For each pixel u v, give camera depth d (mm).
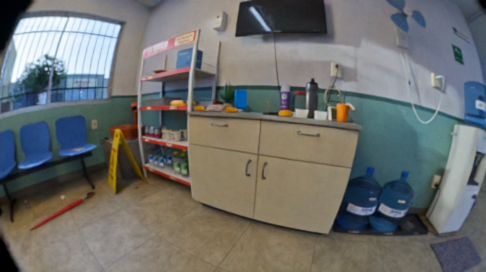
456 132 634
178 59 1123
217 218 1090
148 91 1746
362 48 898
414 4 505
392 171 1001
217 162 1019
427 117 802
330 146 761
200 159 1065
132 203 1069
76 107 1100
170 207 1137
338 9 859
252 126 885
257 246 842
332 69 997
